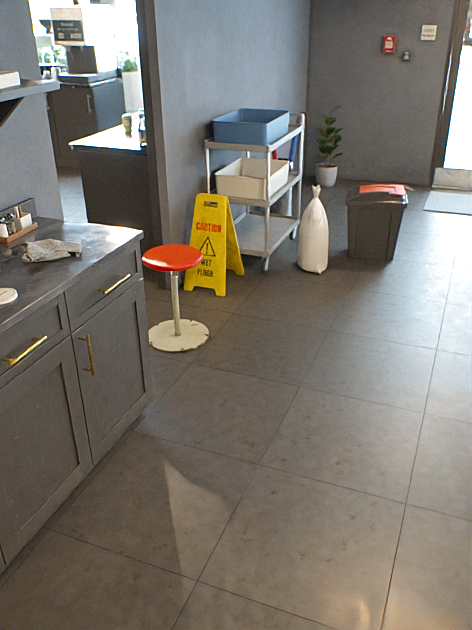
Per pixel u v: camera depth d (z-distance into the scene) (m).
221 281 3.829
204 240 3.815
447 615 1.860
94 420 2.285
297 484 2.365
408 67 5.561
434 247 4.547
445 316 3.577
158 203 3.676
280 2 4.873
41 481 2.045
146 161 3.631
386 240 4.274
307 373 3.057
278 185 4.163
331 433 2.637
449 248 4.526
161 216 3.711
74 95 6.329
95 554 2.080
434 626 1.828
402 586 1.953
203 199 3.761
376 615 1.863
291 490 2.337
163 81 3.348
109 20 6.363
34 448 1.977
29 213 2.372
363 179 6.192
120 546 2.109
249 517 2.219
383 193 4.099
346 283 4.001
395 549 2.083
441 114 5.637
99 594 1.940
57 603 1.913
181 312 3.663
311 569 2.015
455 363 3.122
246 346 3.299
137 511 2.251
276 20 4.858
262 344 3.316
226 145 3.816
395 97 5.720
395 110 5.773
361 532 2.151
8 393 1.798
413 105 5.693
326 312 3.640
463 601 1.902
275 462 2.478
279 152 5.514
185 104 3.639
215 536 2.143
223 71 4.070
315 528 2.169
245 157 4.418
